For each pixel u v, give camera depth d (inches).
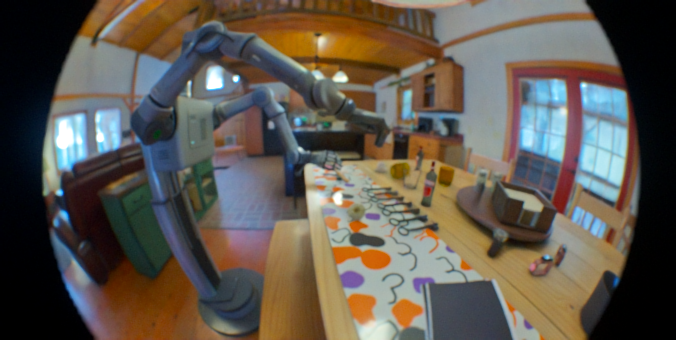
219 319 20.75
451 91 82.41
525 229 10.16
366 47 109.51
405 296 8.25
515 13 26.14
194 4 78.11
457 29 70.39
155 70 118.26
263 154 196.99
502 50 46.59
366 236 14.70
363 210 17.17
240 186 101.29
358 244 13.62
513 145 55.82
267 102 25.54
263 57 11.68
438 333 4.93
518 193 14.05
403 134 121.86
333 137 87.53
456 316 5.57
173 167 14.31
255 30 65.64
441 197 22.91
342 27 76.13
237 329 20.08
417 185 27.97
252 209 74.19
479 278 8.16
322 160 29.70
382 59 132.86
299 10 68.13
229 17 58.28
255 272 37.32
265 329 12.78
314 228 15.96
